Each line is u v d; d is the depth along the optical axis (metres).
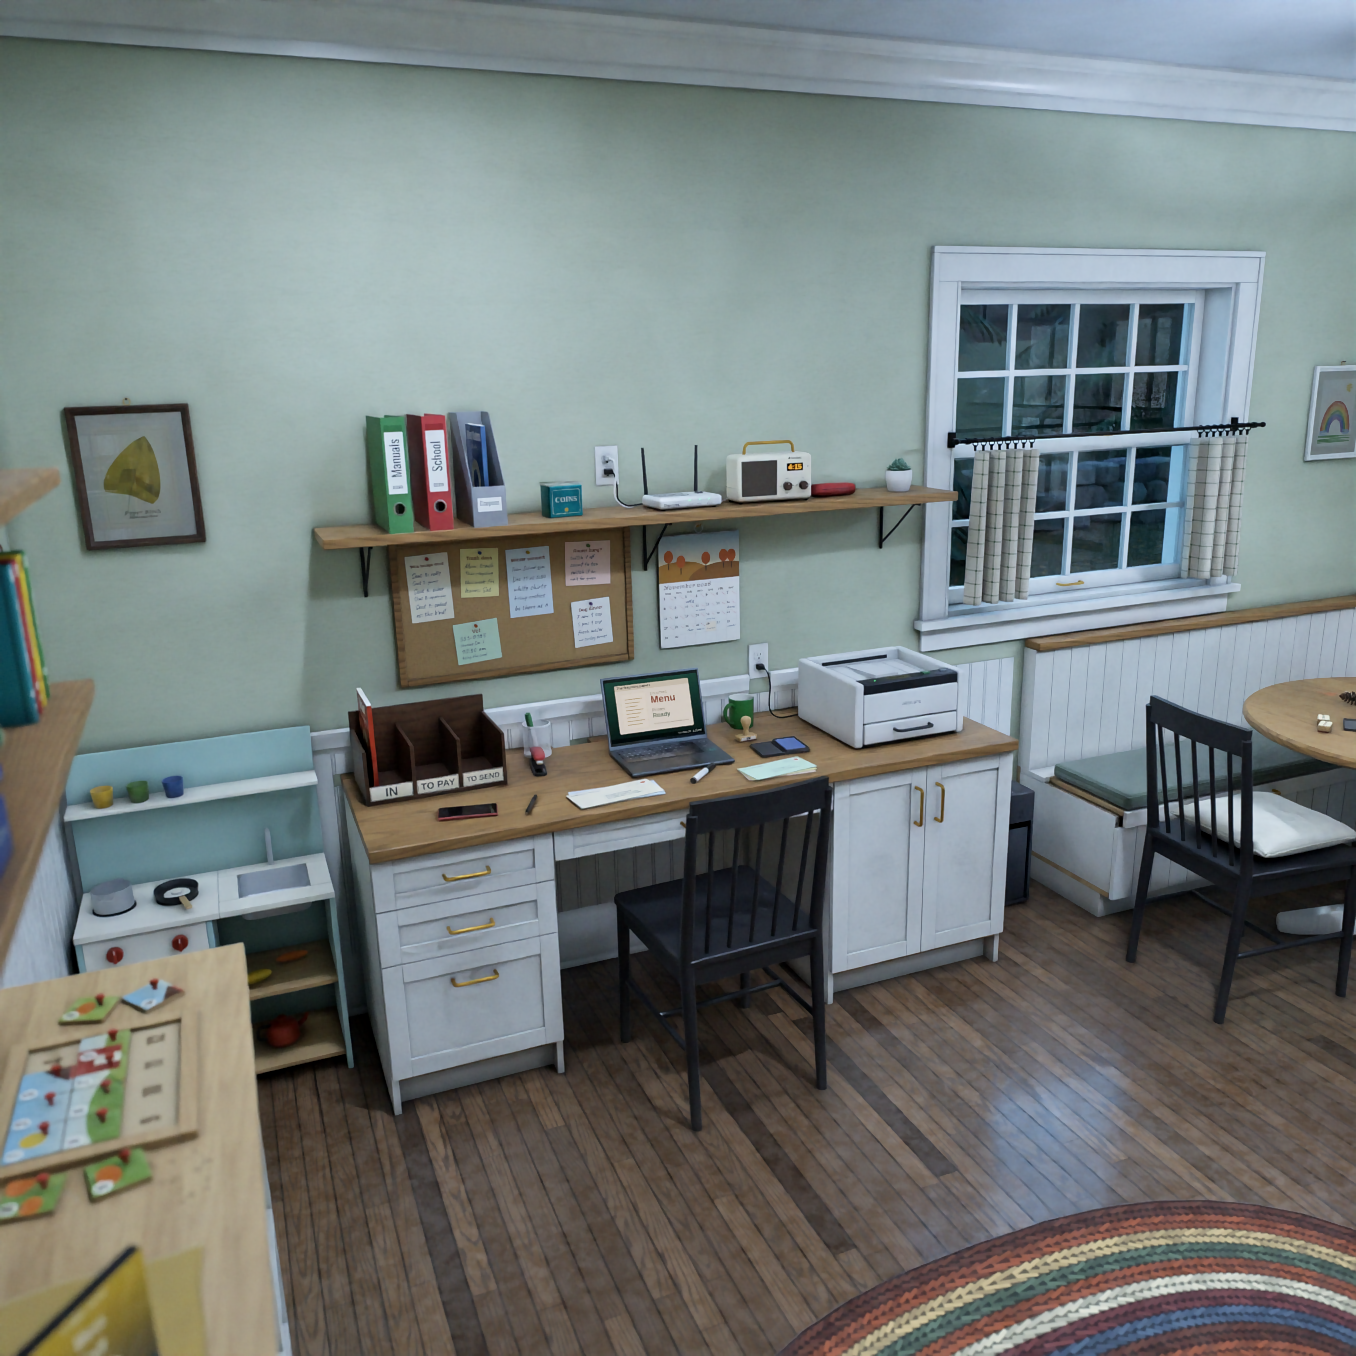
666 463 3.384
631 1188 2.646
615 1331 2.254
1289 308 4.155
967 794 3.381
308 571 3.069
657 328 3.276
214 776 3.070
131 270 2.749
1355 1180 2.611
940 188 3.511
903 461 3.520
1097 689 4.148
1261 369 4.173
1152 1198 2.572
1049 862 4.071
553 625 3.357
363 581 3.122
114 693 2.958
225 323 2.852
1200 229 3.920
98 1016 1.743
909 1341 2.207
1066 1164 2.687
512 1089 3.024
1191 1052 3.106
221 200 2.786
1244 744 3.016
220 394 2.886
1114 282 3.837
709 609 3.538
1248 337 4.092
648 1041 3.223
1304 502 4.415
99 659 2.925
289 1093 3.032
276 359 2.916
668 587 3.468
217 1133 1.477
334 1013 3.312
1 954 0.947
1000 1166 2.687
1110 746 4.239
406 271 2.984
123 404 2.809
